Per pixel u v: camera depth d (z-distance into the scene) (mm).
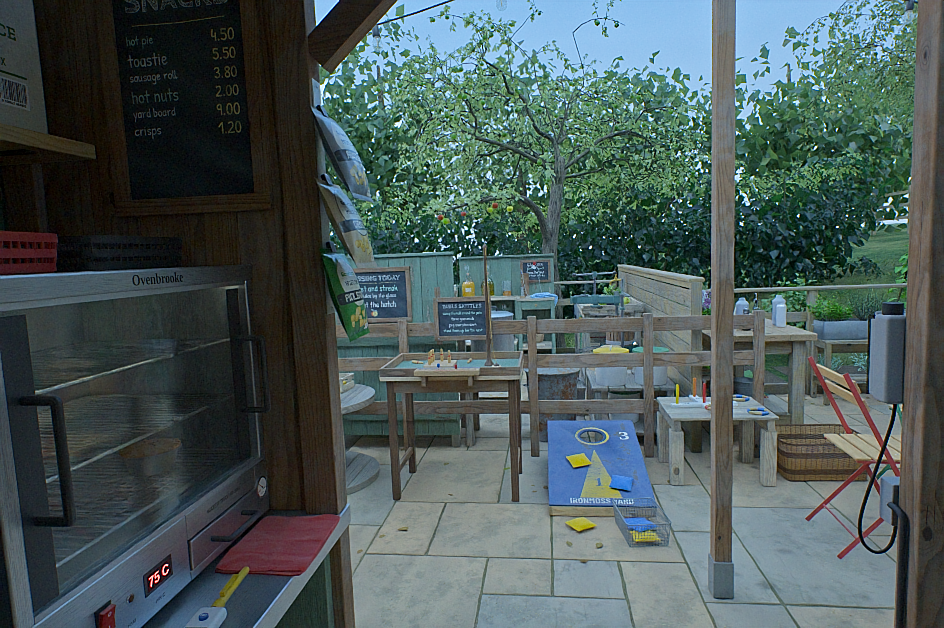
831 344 4984
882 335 1116
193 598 914
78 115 1185
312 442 1179
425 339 4232
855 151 16937
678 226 9981
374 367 4166
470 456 4139
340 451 1210
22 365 651
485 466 3934
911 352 1074
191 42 1129
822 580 2456
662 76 21561
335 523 1140
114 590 773
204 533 971
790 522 2976
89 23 1160
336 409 1194
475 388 3305
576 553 2757
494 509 3266
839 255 10320
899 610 1115
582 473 3376
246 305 1137
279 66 1103
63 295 699
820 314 5136
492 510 3254
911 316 1071
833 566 2559
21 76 1021
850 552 2668
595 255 9669
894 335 1098
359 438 4672
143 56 1144
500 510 3251
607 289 5691
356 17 1081
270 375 1194
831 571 2521
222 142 1143
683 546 2781
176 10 1126
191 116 1145
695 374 3961
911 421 1079
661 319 3876
